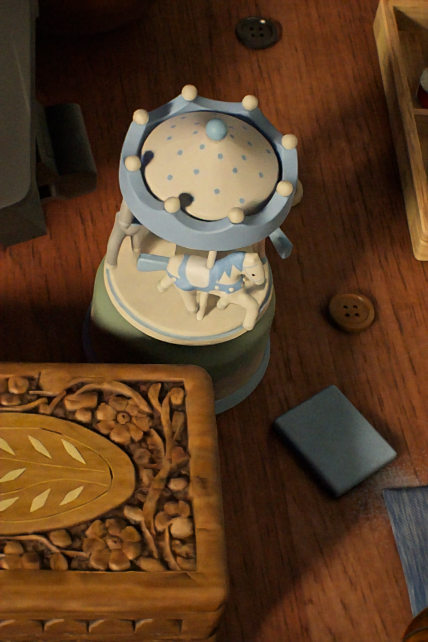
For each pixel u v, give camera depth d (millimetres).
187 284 635
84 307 716
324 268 746
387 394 710
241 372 683
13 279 720
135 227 644
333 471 677
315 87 811
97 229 742
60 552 574
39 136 416
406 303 740
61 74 795
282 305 731
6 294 715
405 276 749
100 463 597
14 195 381
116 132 777
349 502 676
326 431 688
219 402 689
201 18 829
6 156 383
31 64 387
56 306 715
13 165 382
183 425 612
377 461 683
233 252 625
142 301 660
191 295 641
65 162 423
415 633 510
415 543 667
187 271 633
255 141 624
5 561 570
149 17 825
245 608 643
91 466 595
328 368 714
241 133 621
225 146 609
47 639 581
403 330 731
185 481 597
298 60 820
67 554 575
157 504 591
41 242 734
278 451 686
